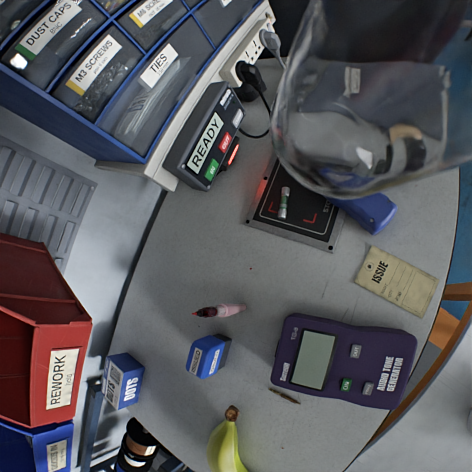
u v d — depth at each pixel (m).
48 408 0.123
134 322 0.415
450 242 0.209
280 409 0.252
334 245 0.284
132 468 0.340
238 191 0.383
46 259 0.233
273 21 0.323
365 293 0.251
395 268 0.240
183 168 0.245
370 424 0.191
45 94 0.119
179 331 0.361
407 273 0.230
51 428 0.127
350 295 0.260
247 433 0.257
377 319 0.235
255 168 0.380
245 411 0.271
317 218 0.305
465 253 0.747
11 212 0.221
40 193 0.255
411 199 0.248
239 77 0.276
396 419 0.272
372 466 0.242
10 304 0.113
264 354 0.288
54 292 0.173
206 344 0.265
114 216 0.401
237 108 0.290
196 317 0.354
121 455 0.368
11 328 0.207
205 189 0.296
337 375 0.201
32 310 0.126
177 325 0.366
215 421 0.284
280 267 0.314
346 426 0.204
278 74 0.425
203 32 0.227
